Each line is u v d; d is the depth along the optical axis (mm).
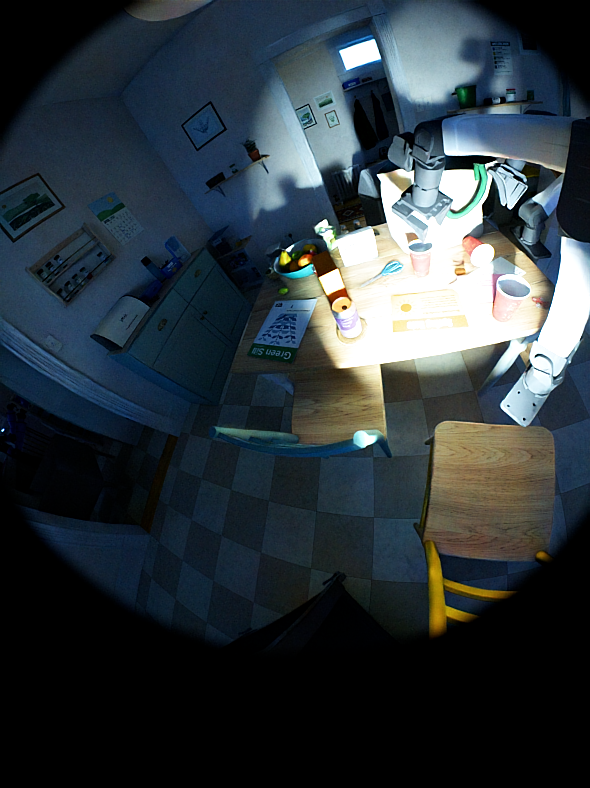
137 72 1028
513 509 293
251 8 752
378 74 2190
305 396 837
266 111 1428
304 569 612
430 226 611
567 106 670
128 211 1397
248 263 2459
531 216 422
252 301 2402
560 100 719
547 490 270
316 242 940
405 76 1069
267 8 759
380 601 416
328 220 2193
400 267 698
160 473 1252
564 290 171
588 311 150
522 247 1276
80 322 987
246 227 2370
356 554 606
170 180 1860
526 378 293
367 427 652
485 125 163
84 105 873
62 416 1032
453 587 172
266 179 1920
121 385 1169
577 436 469
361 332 579
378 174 616
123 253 1348
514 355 537
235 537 805
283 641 167
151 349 1121
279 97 1322
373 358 515
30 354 655
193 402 1626
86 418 1217
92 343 1042
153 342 1144
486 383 751
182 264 1651
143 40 715
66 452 986
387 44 905
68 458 941
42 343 739
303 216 2204
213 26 841
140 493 1164
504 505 314
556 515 333
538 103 773
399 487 755
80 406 1201
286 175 1876
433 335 480
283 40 961
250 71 1164
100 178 1141
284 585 568
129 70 937
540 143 118
